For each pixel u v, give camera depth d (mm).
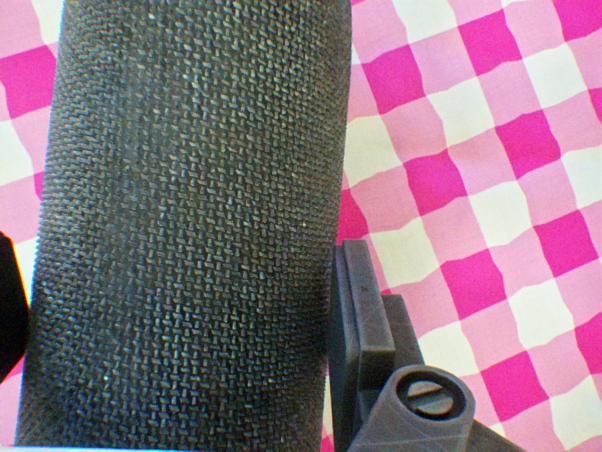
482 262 176
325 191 109
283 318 99
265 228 97
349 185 171
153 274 90
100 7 96
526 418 176
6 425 155
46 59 160
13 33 159
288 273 100
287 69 98
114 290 91
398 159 174
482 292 176
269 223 98
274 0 97
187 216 91
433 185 175
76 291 93
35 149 159
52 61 160
